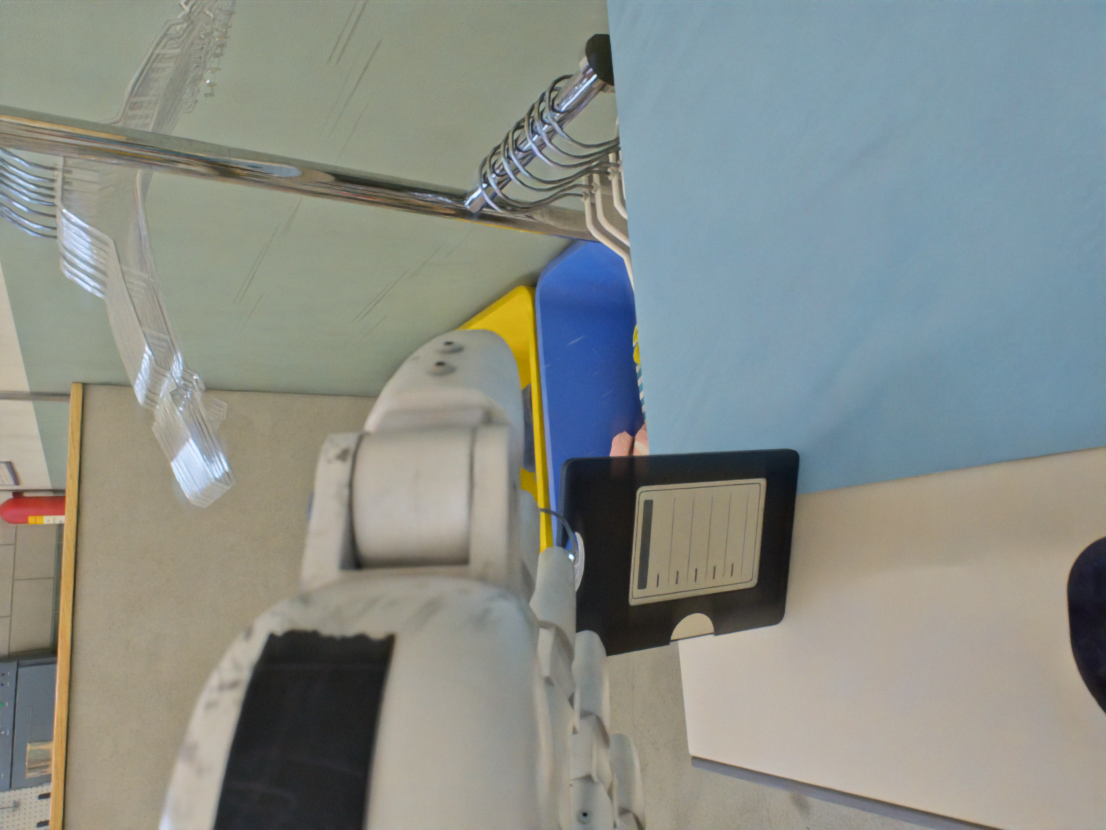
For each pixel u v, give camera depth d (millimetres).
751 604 244
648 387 315
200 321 1696
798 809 1423
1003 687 191
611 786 162
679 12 307
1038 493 186
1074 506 179
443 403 71
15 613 4758
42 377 2017
